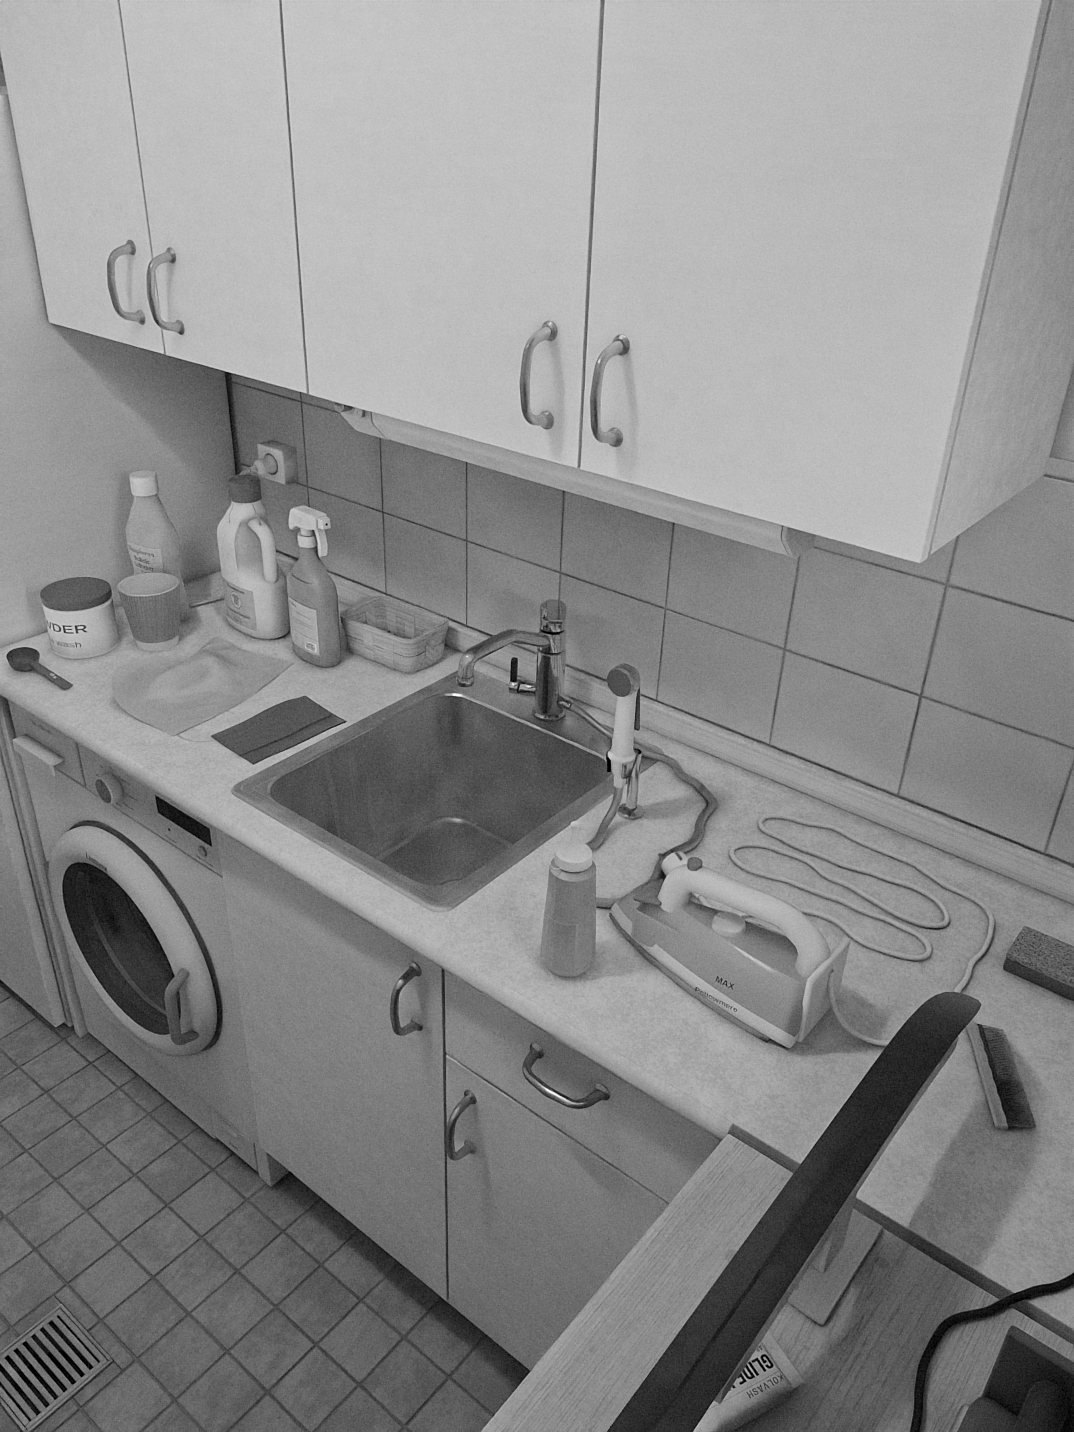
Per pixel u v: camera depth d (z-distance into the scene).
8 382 1.828
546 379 1.249
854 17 0.916
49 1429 1.722
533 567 1.844
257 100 1.364
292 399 2.063
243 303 1.520
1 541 1.910
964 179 0.910
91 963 2.118
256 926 1.682
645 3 1.020
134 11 1.439
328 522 1.813
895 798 1.568
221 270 1.522
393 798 1.867
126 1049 2.285
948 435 0.997
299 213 1.391
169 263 1.586
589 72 1.079
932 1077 1.055
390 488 1.988
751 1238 0.879
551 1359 0.926
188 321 1.609
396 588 2.080
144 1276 1.940
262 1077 1.874
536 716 1.808
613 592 1.758
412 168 1.255
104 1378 1.790
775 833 1.554
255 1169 2.091
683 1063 1.202
